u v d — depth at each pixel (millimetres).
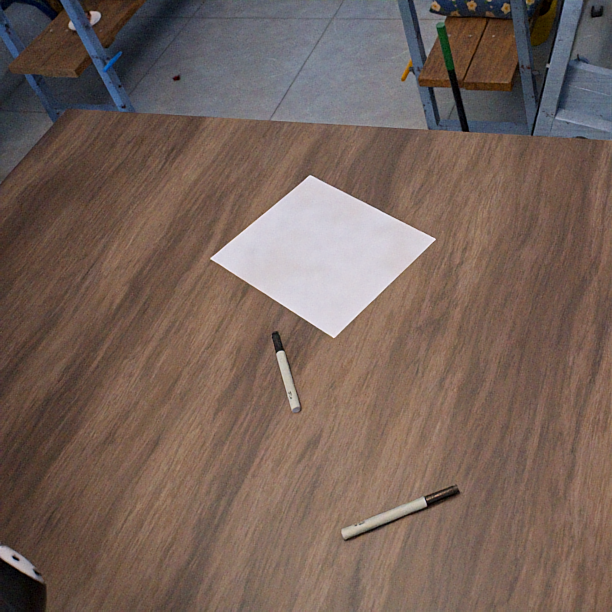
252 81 3113
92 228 1491
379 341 1220
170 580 1022
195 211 1479
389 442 1105
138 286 1374
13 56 2838
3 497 1140
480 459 1068
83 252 1451
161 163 1587
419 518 1027
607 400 1097
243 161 1553
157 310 1331
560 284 1240
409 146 1508
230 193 1497
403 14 2324
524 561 971
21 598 683
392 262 1322
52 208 1546
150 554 1049
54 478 1148
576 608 927
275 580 1002
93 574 1043
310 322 1264
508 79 2302
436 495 1032
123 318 1331
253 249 1390
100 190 1560
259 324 1278
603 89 2134
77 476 1144
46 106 2971
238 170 1537
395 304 1263
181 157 1590
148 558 1046
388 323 1240
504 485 1039
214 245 1412
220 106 3036
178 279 1371
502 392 1130
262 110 2979
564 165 1412
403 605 958
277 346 1229
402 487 1058
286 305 1295
